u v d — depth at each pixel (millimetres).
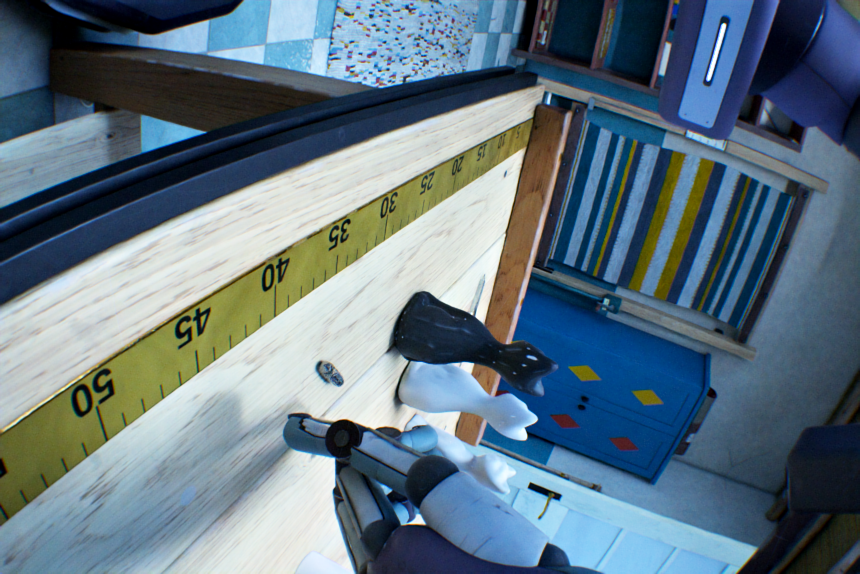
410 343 395
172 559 223
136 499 189
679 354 3486
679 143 3095
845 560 2055
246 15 1144
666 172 3049
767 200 2838
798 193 2746
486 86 410
